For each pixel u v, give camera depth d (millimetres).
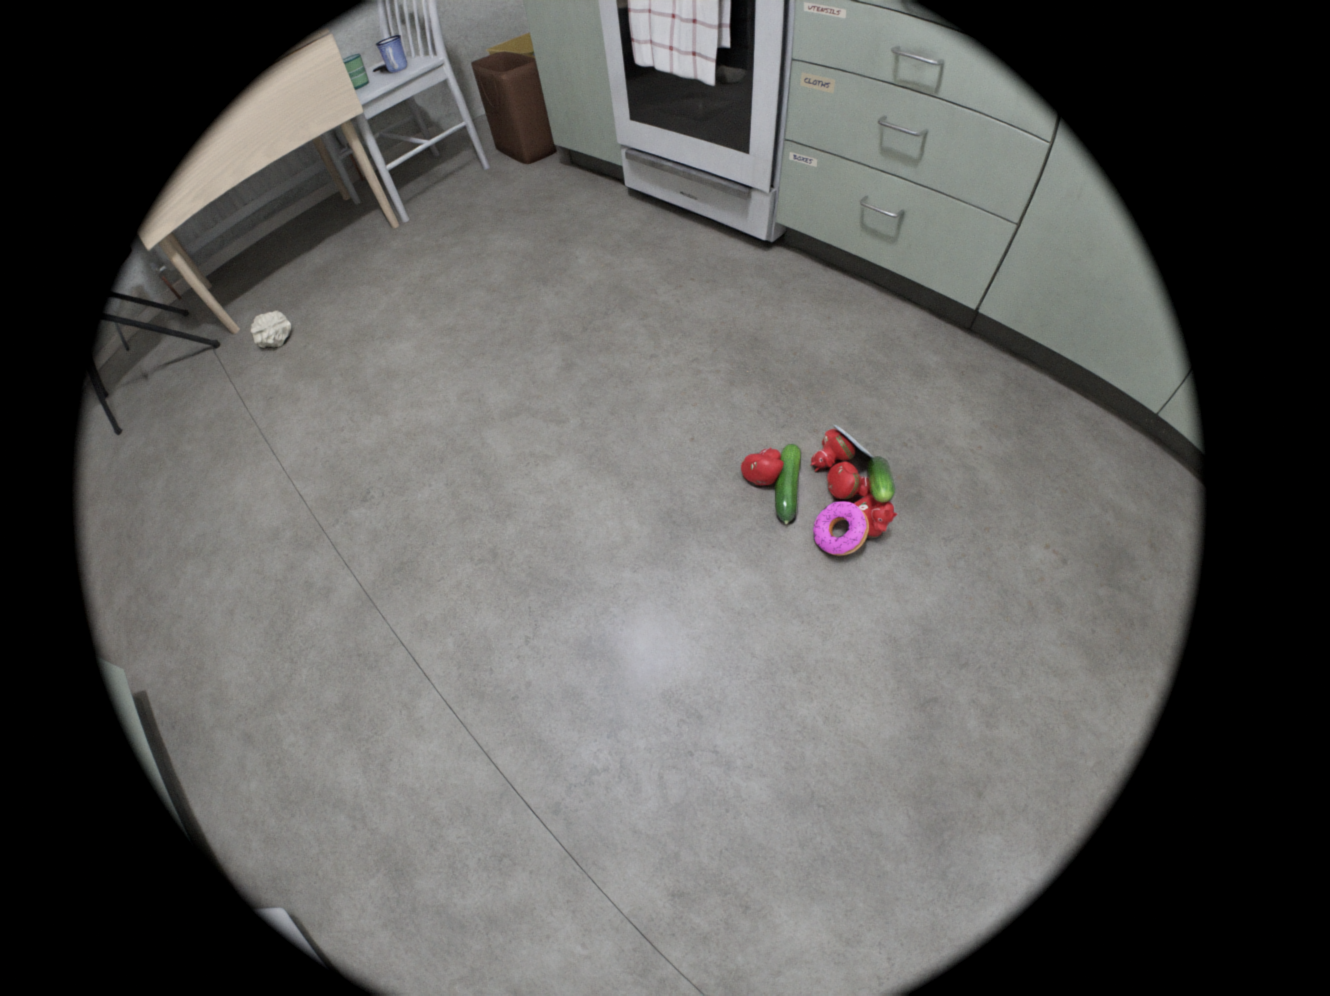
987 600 865
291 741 854
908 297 1286
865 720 789
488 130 2170
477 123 2239
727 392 1178
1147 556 860
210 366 1478
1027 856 644
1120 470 965
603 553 994
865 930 633
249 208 1762
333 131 1873
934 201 1003
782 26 920
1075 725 733
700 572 953
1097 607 828
